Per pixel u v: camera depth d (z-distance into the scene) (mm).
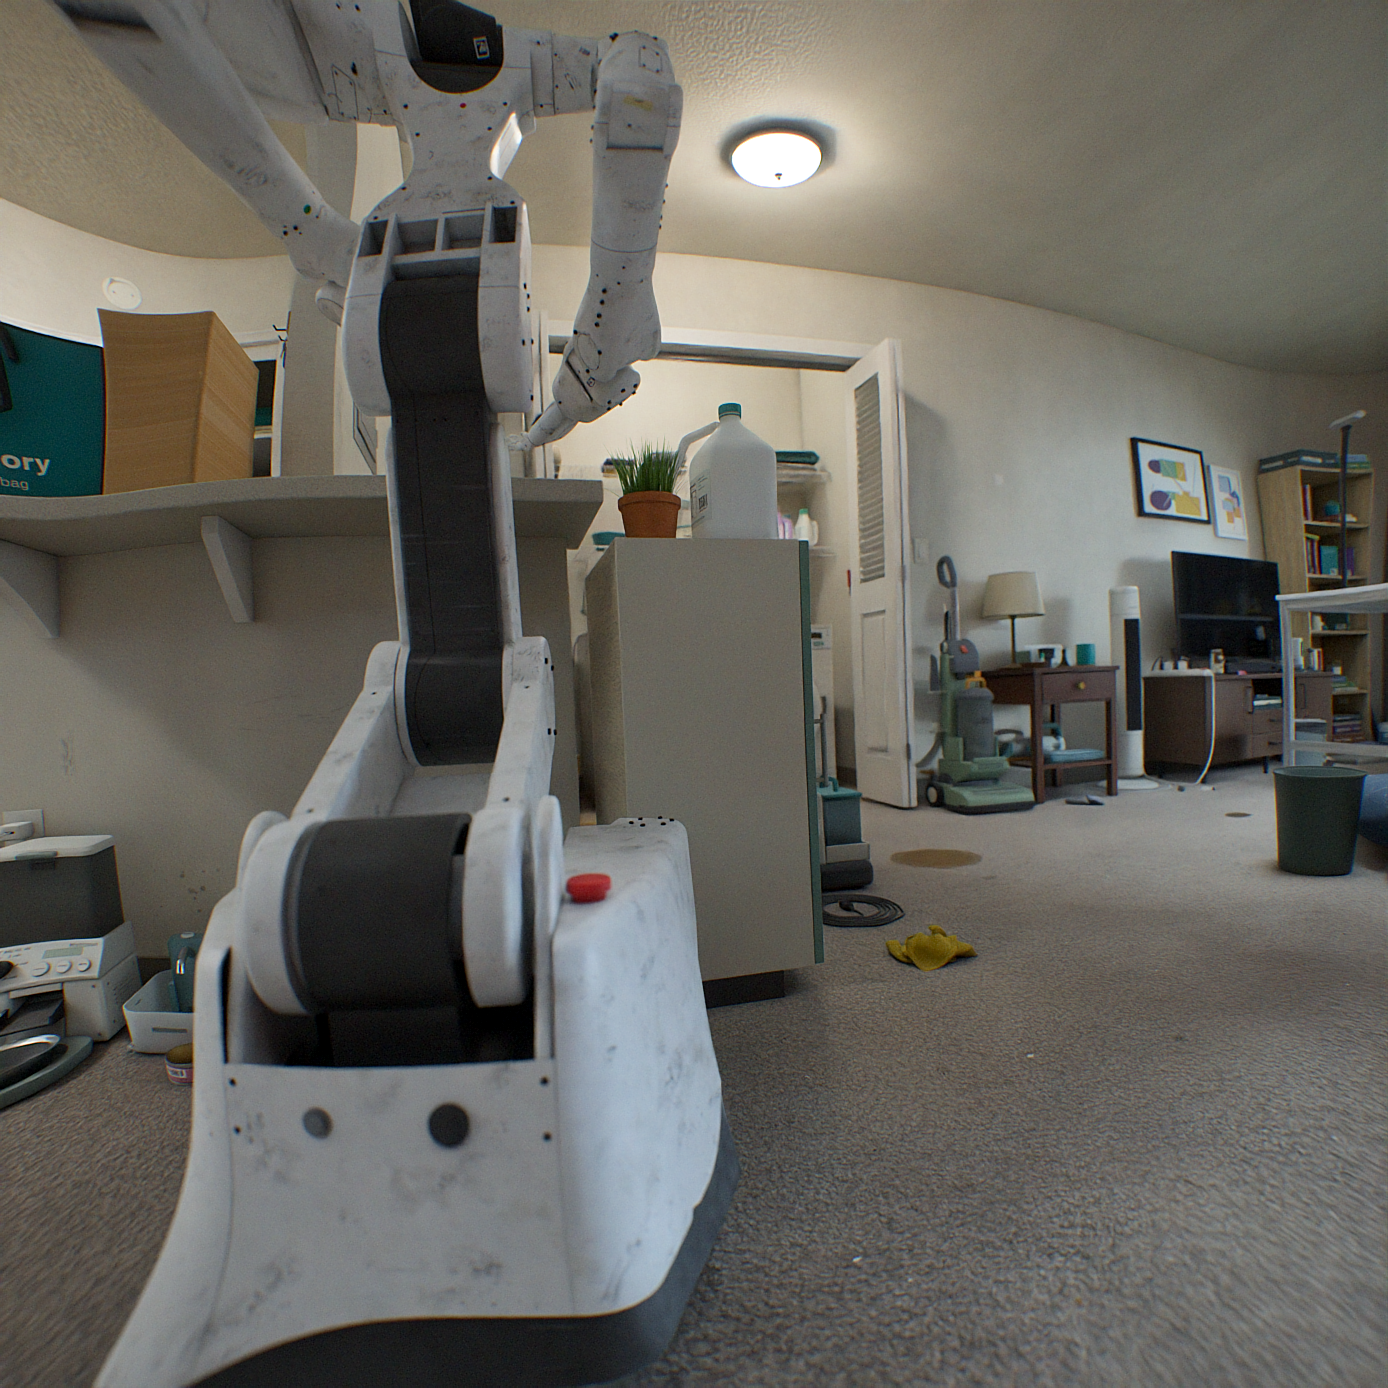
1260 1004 1094
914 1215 738
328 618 1408
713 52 1881
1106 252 2928
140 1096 948
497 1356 470
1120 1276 605
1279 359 3930
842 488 3947
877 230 2952
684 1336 579
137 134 2167
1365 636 3930
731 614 1284
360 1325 468
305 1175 490
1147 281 3143
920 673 3475
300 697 1400
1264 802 2812
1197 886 1816
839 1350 551
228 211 2388
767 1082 1047
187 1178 496
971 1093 982
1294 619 3868
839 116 2169
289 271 2728
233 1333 460
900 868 2190
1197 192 2548
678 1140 622
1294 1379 567
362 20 820
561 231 2897
